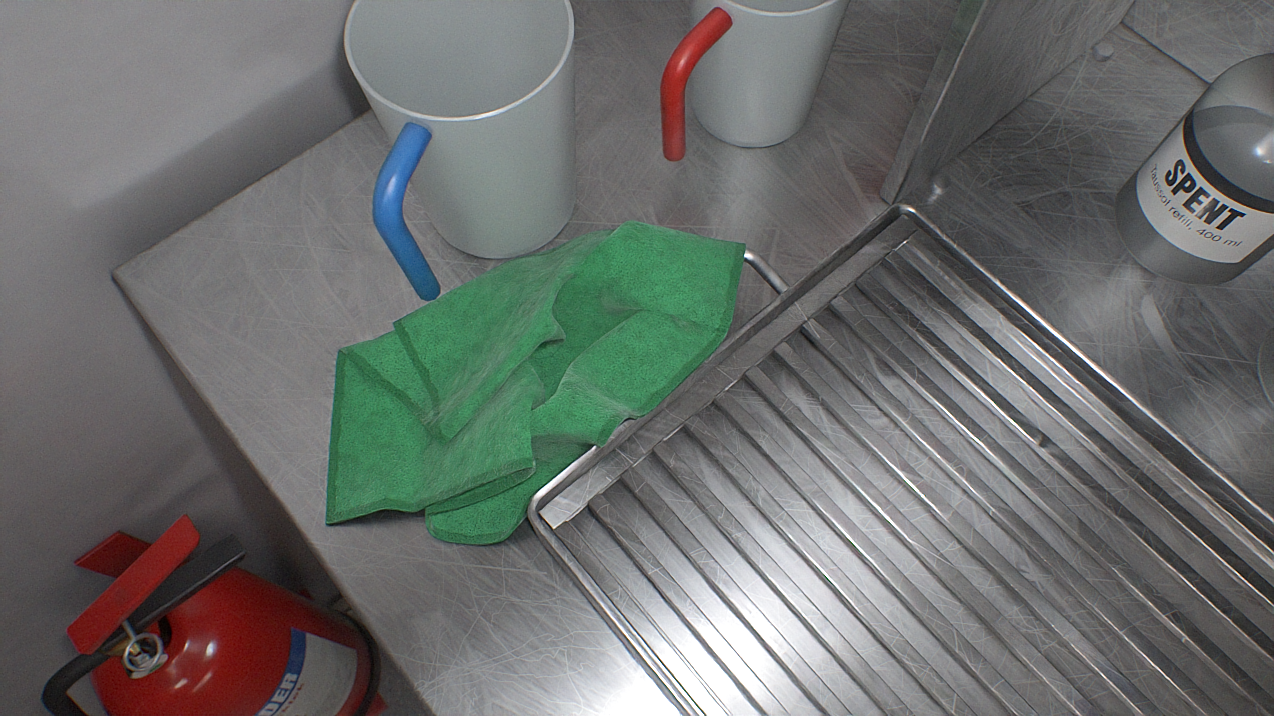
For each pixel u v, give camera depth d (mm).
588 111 564
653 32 588
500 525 457
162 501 767
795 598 416
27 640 783
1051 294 513
